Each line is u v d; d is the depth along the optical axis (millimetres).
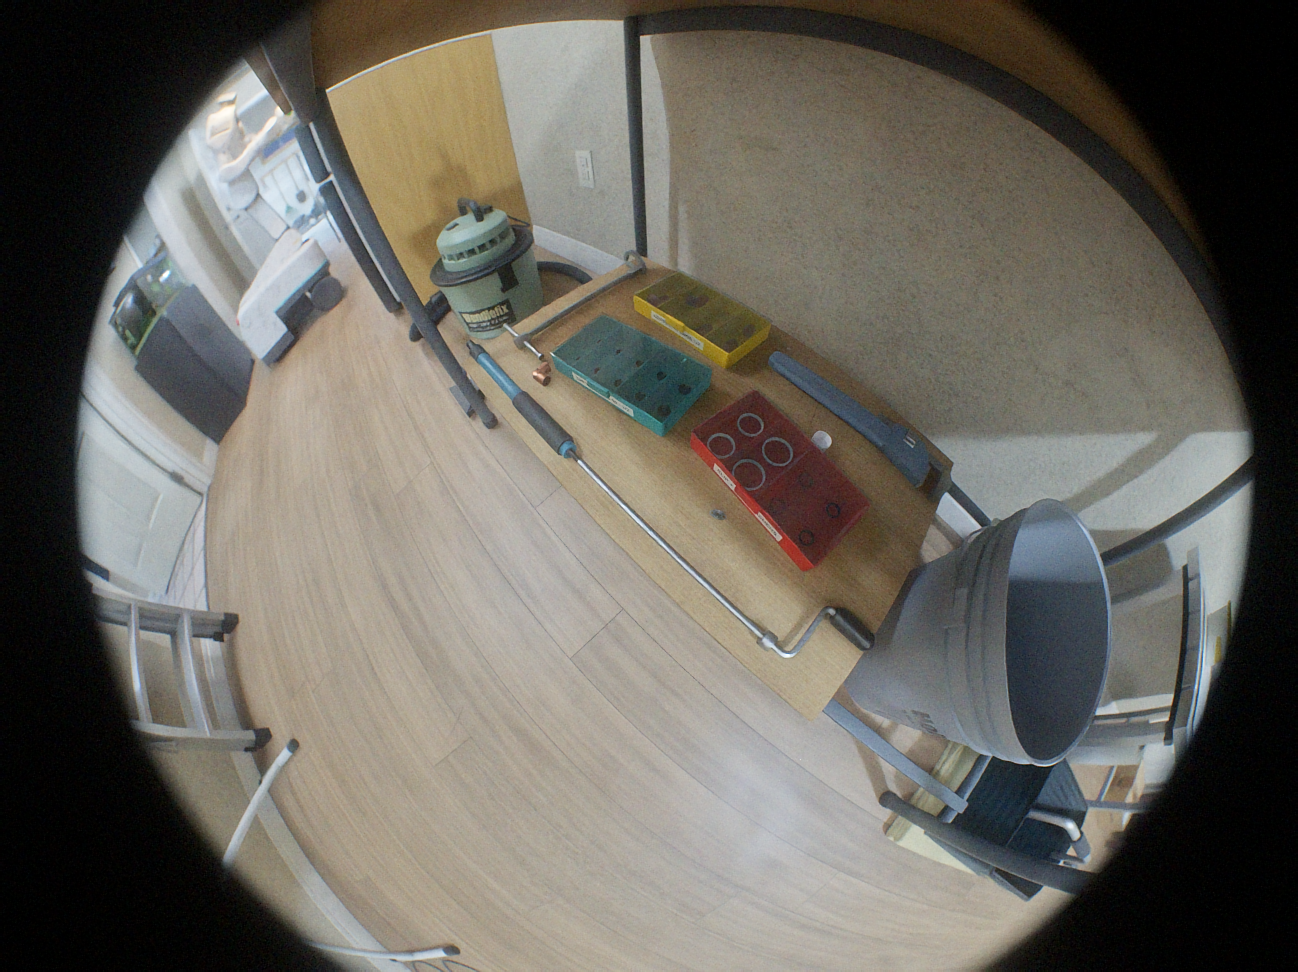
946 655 238
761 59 249
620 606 541
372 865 210
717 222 570
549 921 233
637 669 493
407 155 528
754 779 401
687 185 542
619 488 420
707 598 359
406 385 779
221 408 687
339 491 630
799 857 314
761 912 252
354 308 1035
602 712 459
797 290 562
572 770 410
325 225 2514
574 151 636
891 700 328
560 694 471
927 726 261
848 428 461
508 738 428
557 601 542
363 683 437
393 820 299
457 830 322
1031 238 192
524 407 444
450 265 644
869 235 385
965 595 237
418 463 665
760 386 494
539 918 234
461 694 456
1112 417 196
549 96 509
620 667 495
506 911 232
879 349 514
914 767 254
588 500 412
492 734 429
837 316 537
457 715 437
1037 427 330
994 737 149
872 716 434
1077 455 278
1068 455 294
